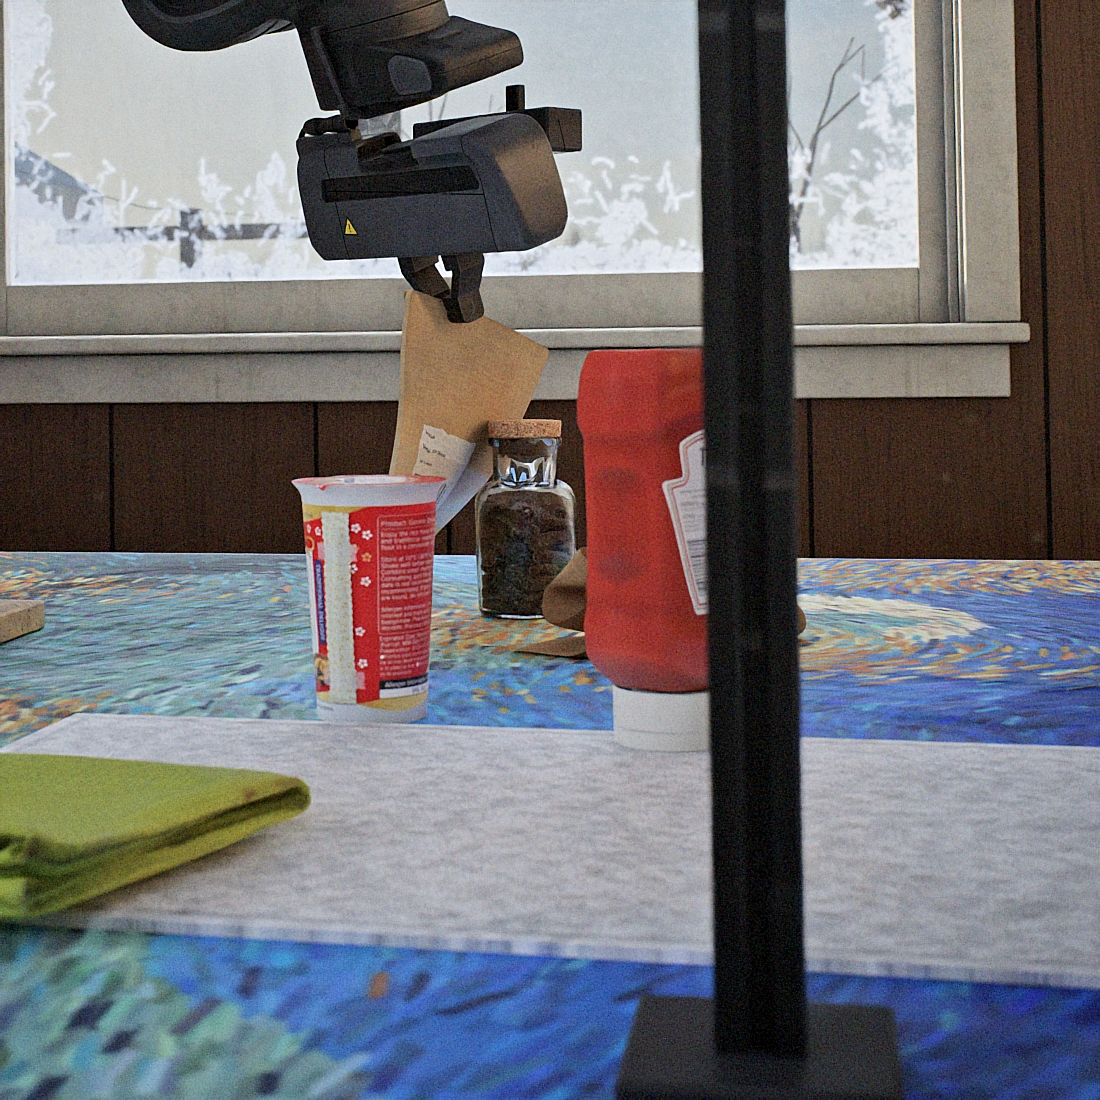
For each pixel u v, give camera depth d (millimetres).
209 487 2347
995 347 2154
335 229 1232
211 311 2385
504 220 1115
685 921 567
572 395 2248
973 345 2159
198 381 2340
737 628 441
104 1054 477
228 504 2342
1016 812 690
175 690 978
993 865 621
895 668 1014
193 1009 508
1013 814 687
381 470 2304
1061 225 2154
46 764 712
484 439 1248
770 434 440
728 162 443
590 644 800
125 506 2368
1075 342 2148
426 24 1136
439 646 1107
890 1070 428
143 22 1159
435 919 572
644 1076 427
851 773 755
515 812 700
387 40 1125
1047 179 2158
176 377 2346
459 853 645
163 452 2360
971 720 875
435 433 1188
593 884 606
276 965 543
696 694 796
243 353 2330
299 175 1241
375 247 1209
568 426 2260
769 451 440
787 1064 432
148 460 2364
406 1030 491
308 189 1238
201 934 572
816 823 679
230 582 1418
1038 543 2151
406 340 1166
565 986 523
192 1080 459
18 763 714
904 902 582
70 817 632
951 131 2196
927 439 2178
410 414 1161
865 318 2226
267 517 2332
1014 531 2157
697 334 2203
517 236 1111
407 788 740
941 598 1281
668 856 638
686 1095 421
